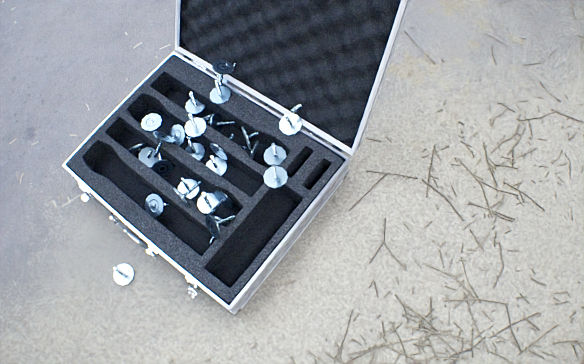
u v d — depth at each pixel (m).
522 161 0.805
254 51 0.776
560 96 0.864
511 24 0.954
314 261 0.749
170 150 0.787
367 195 0.793
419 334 0.688
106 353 0.694
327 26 0.668
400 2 0.572
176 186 0.809
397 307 0.709
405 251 0.747
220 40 0.813
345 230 0.769
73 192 0.825
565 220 0.751
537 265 0.720
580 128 0.830
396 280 0.728
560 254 0.725
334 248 0.756
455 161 0.812
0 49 1.010
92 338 0.705
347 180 0.807
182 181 0.773
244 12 0.746
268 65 0.779
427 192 0.788
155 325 0.713
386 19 0.604
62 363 0.686
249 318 0.714
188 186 0.794
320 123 0.785
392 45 0.623
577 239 0.734
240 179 0.809
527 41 0.932
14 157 0.867
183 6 0.821
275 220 0.774
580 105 0.853
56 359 0.689
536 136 0.826
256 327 0.707
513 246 0.738
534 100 0.862
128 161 0.782
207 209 0.784
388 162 0.818
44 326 0.714
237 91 0.830
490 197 0.779
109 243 0.779
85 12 1.036
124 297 0.735
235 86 0.906
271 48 0.753
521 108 0.854
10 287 0.747
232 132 0.850
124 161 0.783
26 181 0.841
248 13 0.740
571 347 0.654
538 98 0.864
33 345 0.699
